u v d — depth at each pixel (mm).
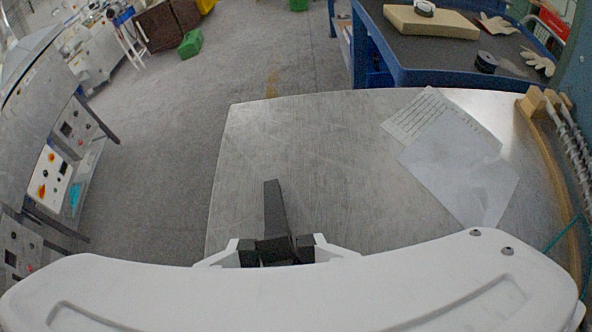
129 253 1036
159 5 1741
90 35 1834
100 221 1186
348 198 153
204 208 1129
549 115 124
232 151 190
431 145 162
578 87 97
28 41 417
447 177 146
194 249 1015
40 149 681
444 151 157
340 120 189
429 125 173
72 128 942
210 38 2250
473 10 481
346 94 205
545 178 121
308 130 189
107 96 2191
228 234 152
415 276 57
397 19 391
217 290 58
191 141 1397
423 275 57
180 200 1176
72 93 928
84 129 1060
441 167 151
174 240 1053
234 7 2789
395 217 140
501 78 264
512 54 345
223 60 1878
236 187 171
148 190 1251
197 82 1763
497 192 130
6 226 328
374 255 76
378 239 135
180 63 2058
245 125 203
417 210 140
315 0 2379
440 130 168
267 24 2165
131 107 1832
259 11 2465
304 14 2186
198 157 1315
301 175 168
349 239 139
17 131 477
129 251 1043
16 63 357
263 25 2167
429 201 141
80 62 1894
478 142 155
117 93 2128
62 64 779
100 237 1116
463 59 340
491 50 355
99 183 1381
